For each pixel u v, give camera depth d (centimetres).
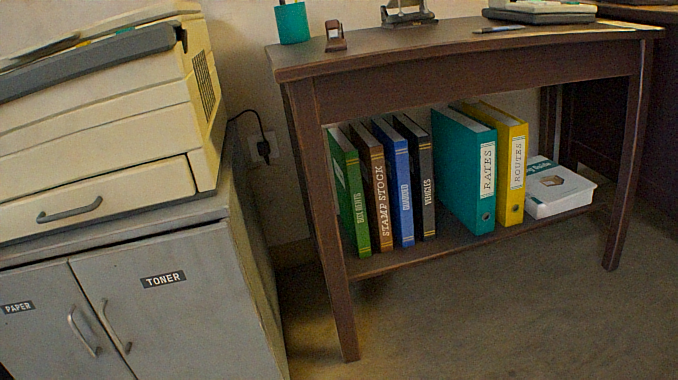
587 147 124.6
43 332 64.1
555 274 115.6
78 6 91.7
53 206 59.5
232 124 106.4
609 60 80.1
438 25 96.3
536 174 120.8
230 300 69.4
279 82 65.6
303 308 121.0
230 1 101.6
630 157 93.6
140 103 58.1
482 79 75.9
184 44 59.6
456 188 113.0
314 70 65.9
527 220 110.0
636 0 91.7
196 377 75.8
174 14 62.4
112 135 59.0
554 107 126.9
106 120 57.8
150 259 62.8
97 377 71.2
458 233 110.1
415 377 92.8
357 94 72.2
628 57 80.8
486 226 107.0
